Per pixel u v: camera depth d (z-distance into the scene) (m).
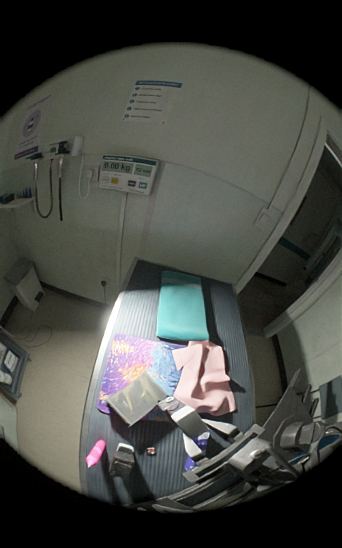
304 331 1.162
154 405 0.296
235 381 0.429
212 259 0.873
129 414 0.275
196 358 0.457
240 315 0.681
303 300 1.175
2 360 0.427
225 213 0.670
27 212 0.639
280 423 0.259
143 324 0.513
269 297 2.280
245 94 0.205
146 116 0.354
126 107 0.306
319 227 1.699
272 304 2.166
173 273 0.715
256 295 2.202
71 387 0.737
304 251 2.086
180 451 0.213
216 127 0.381
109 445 0.182
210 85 0.204
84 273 1.031
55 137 0.337
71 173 0.521
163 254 0.873
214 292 0.739
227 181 0.557
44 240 0.818
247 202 0.613
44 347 0.851
